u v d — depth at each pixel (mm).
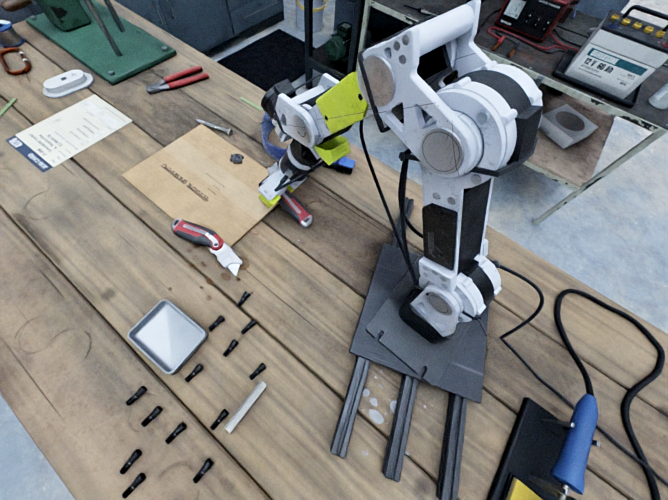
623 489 390
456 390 410
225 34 2182
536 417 413
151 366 422
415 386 414
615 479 394
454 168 206
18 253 489
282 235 544
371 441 396
